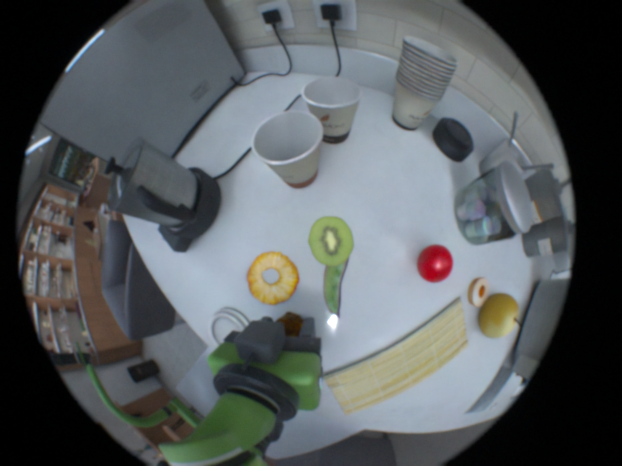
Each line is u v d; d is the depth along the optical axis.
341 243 0.184
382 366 0.162
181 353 1.174
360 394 0.155
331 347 0.192
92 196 1.282
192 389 0.303
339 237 0.186
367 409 0.148
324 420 0.225
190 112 0.289
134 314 0.592
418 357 0.152
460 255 0.174
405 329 0.174
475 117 0.140
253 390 0.073
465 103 0.136
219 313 0.216
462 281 0.164
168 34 0.097
